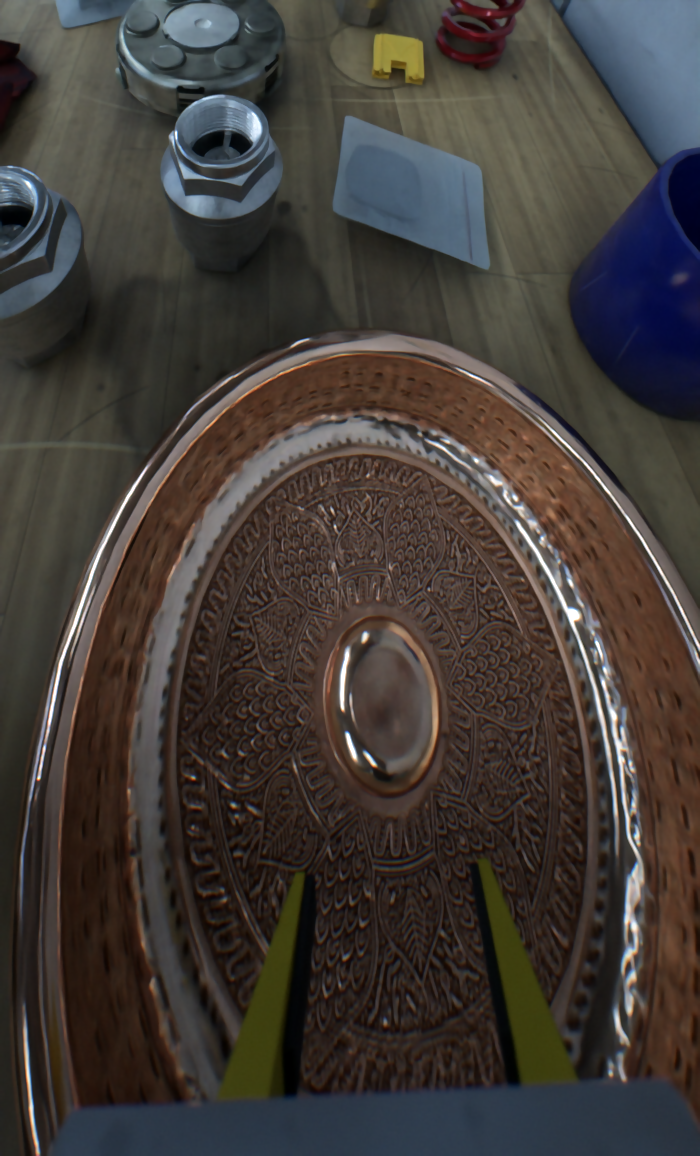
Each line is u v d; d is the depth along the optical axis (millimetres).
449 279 283
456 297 277
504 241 303
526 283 286
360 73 393
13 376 232
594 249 273
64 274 202
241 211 228
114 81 364
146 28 333
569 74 415
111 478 210
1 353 212
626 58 411
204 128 249
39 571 189
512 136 362
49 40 387
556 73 415
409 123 362
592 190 335
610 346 246
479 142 355
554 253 301
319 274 278
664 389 232
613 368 248
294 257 284
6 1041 130
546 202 325
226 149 248
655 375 231
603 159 355
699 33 345
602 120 382
